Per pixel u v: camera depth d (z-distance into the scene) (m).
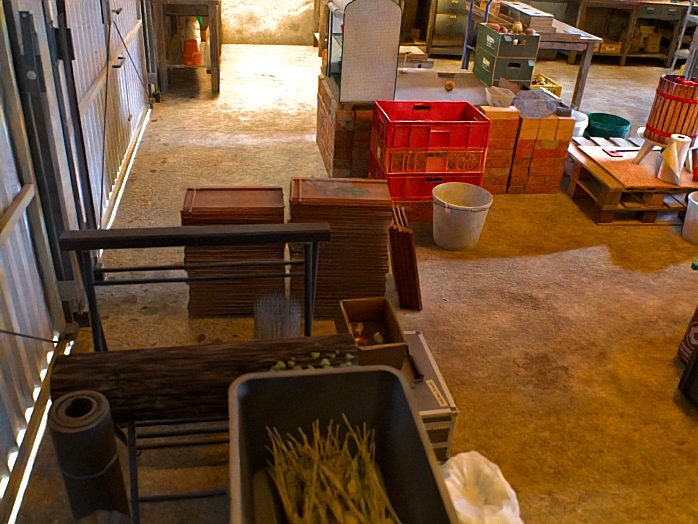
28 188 2.157
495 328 2.867
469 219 3.338
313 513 1.399
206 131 4.898
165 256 3.245
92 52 3.332
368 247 2.683
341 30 3.989
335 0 3.862
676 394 2.537
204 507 1.953
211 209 2.587
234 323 2.787
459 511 1.554
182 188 3.969
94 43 3.406
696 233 3.661
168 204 3.764
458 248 3.454
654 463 2.209
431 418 2.036
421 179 3.615
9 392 2.028
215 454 2.140
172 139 4.708
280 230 1.910
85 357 1.719
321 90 4.463
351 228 2.624
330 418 1.664
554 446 2.259
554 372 2.620
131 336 2.662
